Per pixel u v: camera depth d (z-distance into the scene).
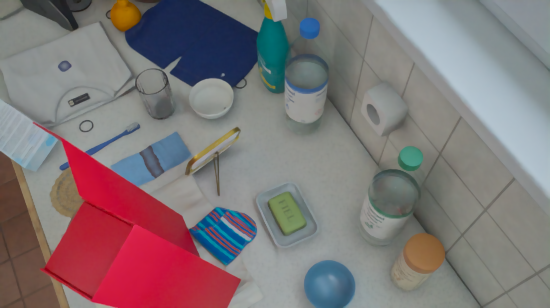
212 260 0.928
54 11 1.154
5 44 1.185
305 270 0.917
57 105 1.091
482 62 0.657
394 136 0.895
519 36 0.667
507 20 0.674
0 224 1.941
